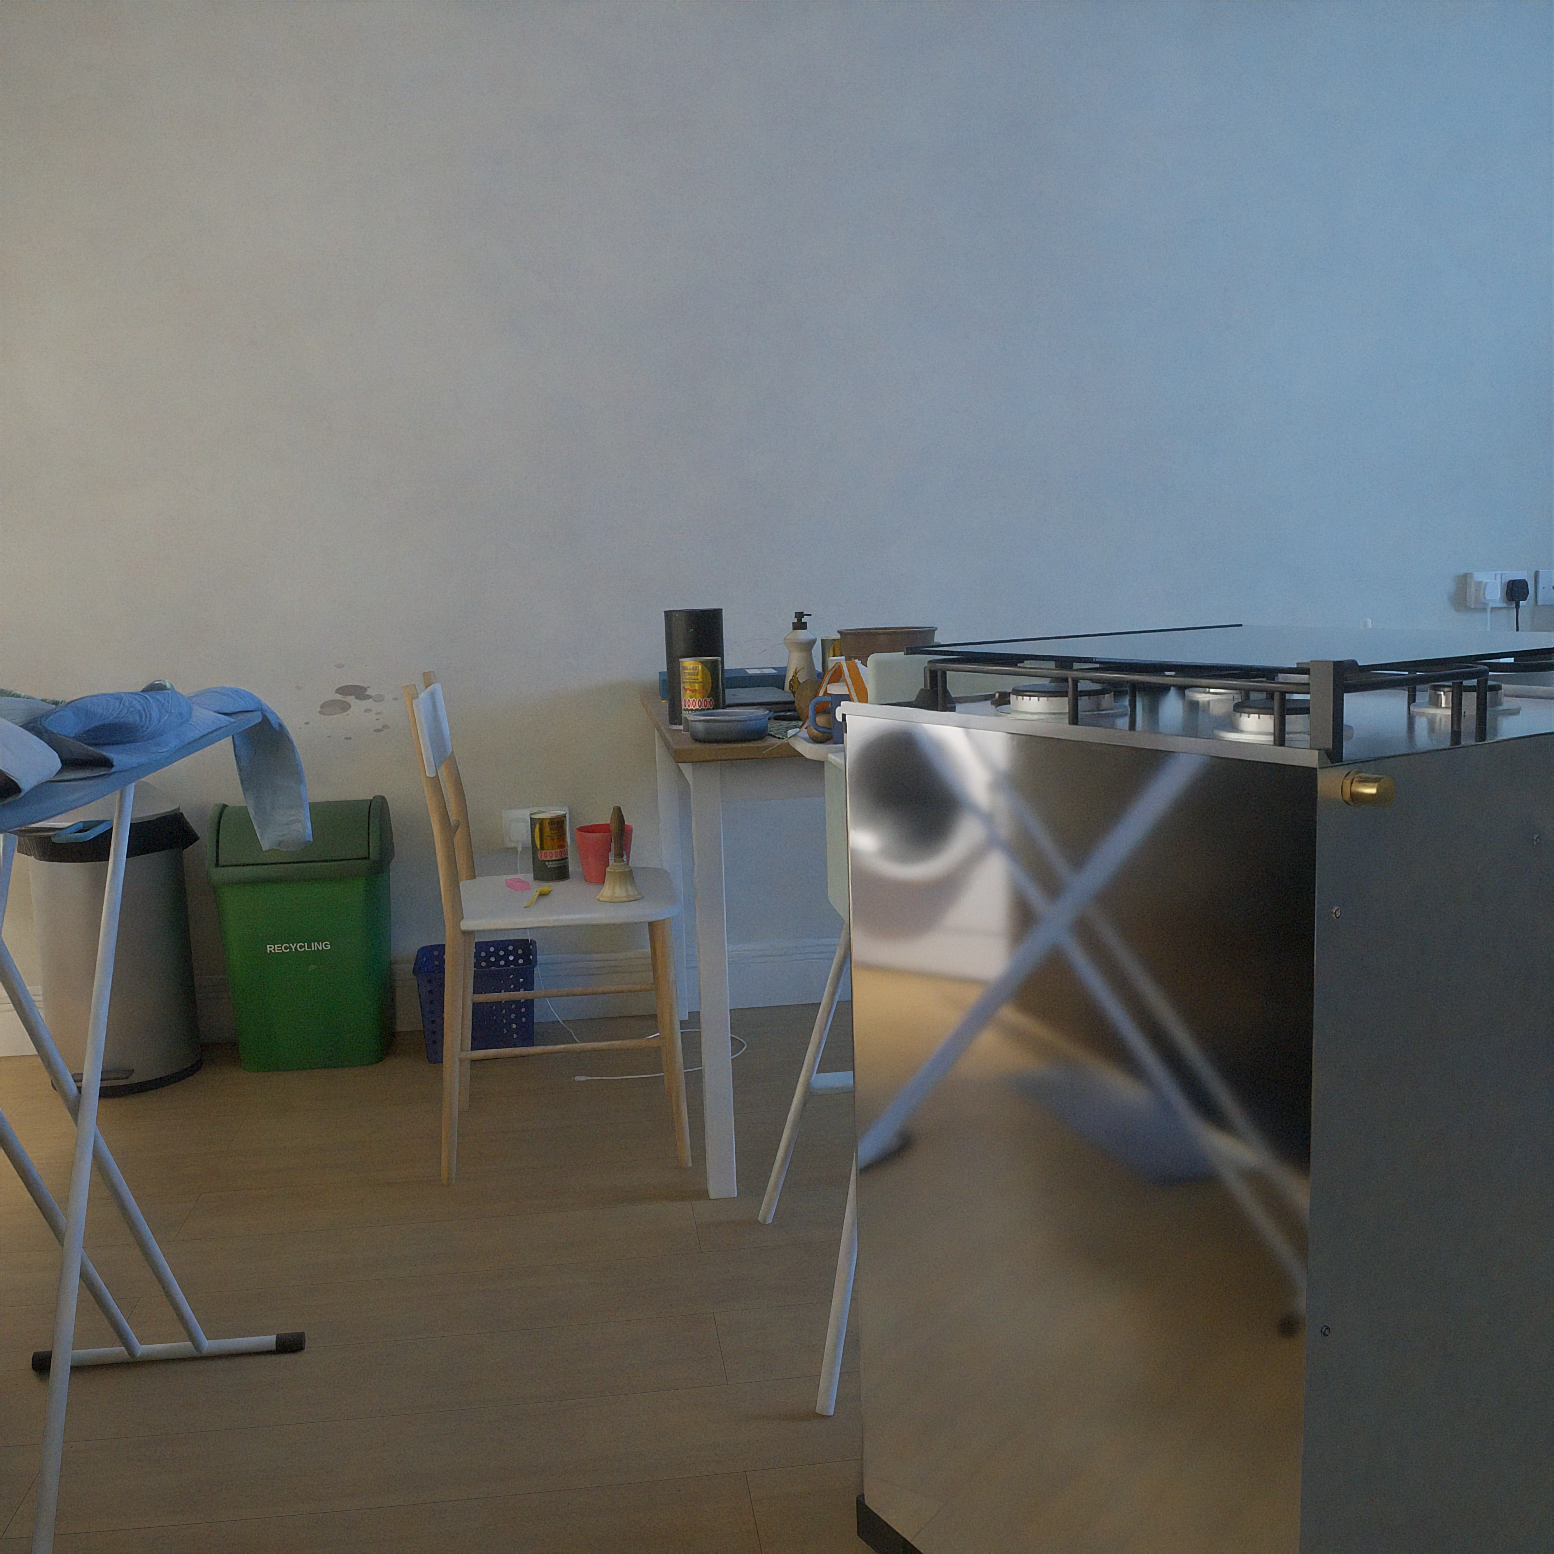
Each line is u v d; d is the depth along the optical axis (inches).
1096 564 138.01
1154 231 134.86
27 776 45.31
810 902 138.52
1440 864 41.60
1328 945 39.38
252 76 123.50
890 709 54.16
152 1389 74.79
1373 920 40.27
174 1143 108.57
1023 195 132.95
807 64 129.16
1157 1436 45.84
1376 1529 43.25
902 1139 56.14
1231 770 40.94
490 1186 99.37
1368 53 135.33
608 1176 100.45
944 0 129.94
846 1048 125.56
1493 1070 43.94
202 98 123.21
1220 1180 42.68
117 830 66.40
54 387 124.56
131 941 118.34
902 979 55.15
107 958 63.33
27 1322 81.98
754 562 133.97
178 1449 69.40
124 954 118.14
